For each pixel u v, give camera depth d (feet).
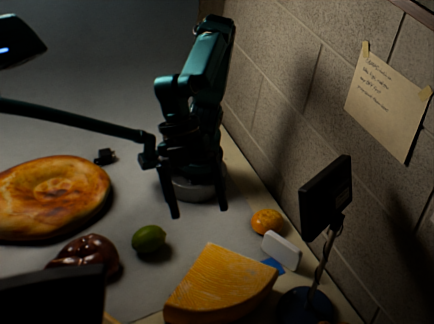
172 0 3.843
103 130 2.842
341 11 3.019
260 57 3.856
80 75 3.587
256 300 2.709
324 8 3.153
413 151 2.631
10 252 2.622
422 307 2.669
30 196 2.834
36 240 2.707
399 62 2.662
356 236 3.076
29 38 2.132
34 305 1.461
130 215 3.099
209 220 3.325
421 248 2.653
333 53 3.121
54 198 2.935
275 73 3.697
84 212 2.863
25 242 2.683
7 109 2.338
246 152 4.175
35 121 3.358
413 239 2.696
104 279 1.531
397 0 2.552
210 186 3.431
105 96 3.755
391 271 2.844
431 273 2.596
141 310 2.539
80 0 3.322
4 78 3.230
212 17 2.951
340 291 3.171
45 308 1.450
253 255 3.187
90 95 3.668
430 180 2.551
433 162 2.525
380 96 2.791
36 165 3.010
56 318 1.507
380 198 2.871
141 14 3.717
